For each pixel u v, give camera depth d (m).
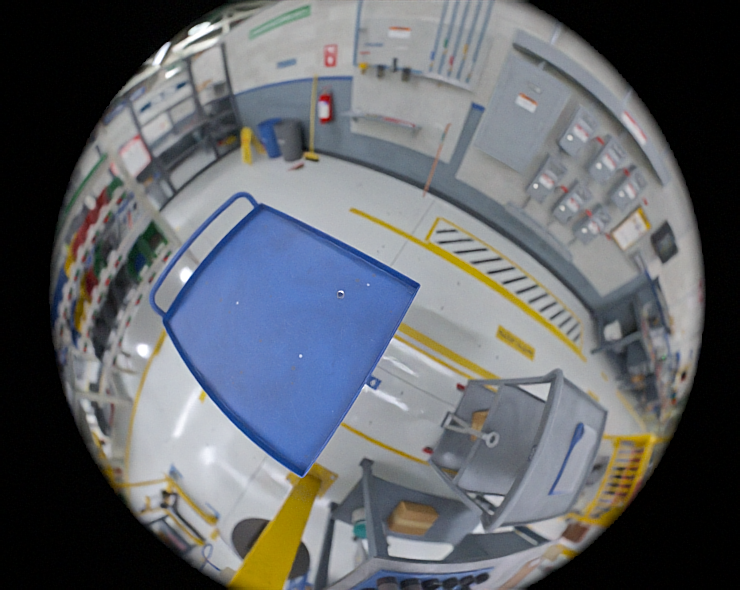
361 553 0.437
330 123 1.758
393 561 0.160
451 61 0.628
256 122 2.027
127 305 0.665
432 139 1.458
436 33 0.455
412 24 0.422
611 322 1.414
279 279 0.526
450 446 0.901
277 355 0.440
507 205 1.519
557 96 0.401
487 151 1.184
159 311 0.385
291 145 1.918
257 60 0.886
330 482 0.856
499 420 0.693
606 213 0.758
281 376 0.419
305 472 0.302
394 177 2.119
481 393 1.055
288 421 0.375
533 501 0.253
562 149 0.745
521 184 1.311
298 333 0.470
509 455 0.606
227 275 0.512
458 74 0.725
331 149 2.132
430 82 0.939
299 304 0.502
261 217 0.622
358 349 0.471
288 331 0.469
